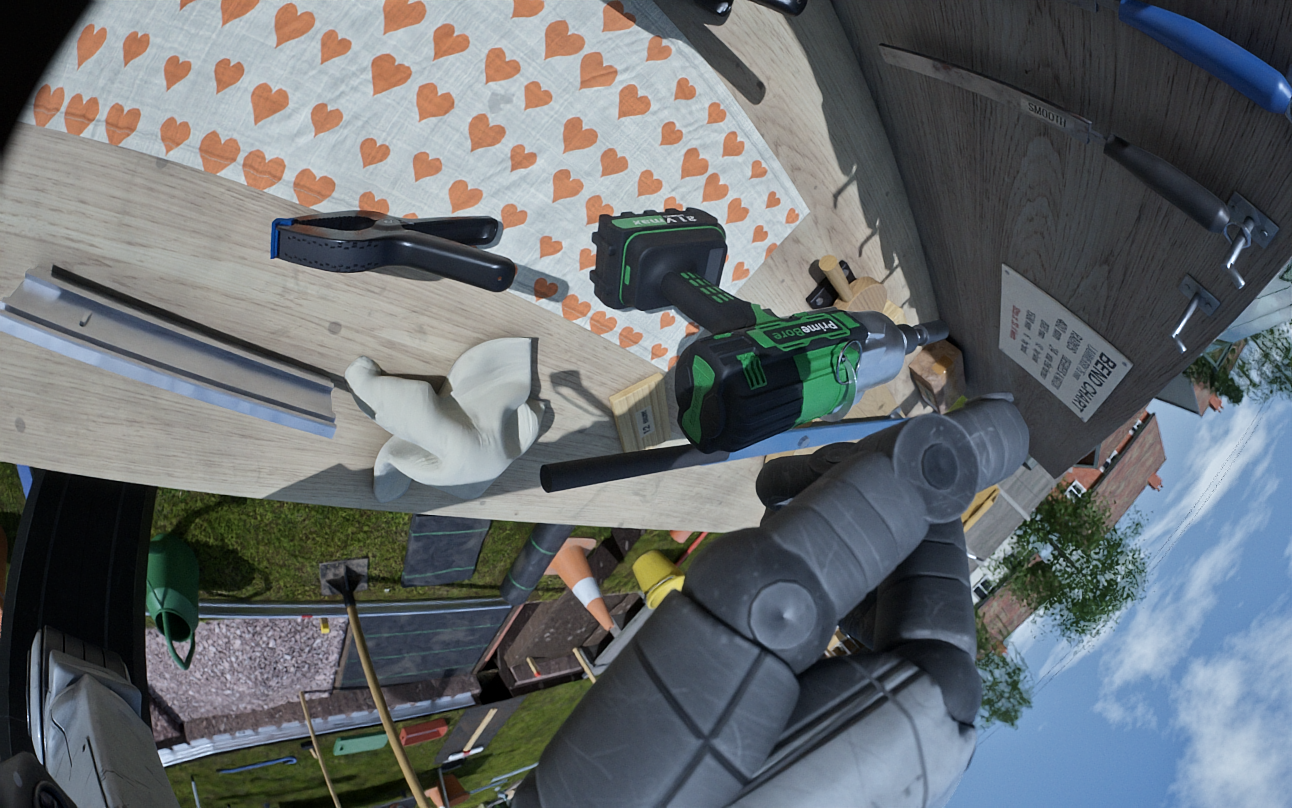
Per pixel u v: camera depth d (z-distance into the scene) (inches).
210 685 41.64
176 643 34.85
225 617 35.54
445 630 91.94
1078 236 14.24
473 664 110.44
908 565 3.82
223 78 2.79
